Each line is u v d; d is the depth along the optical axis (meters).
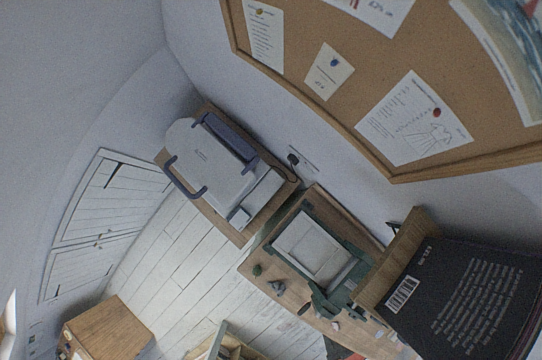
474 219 0.177
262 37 0.222
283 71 0.268
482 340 0.068
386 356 0.666
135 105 0.681
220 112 0.940
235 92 0.550
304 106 0.336
